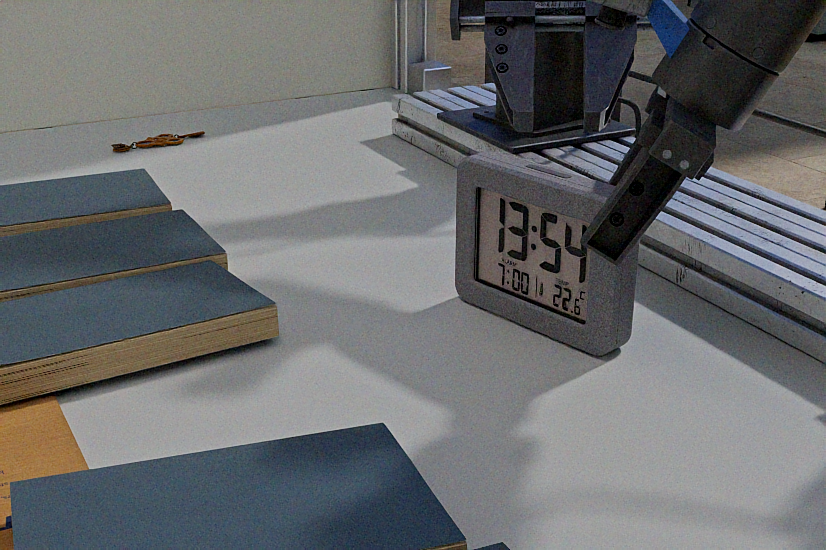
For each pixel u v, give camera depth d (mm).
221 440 583
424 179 993
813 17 571
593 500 533
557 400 623
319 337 696
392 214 907
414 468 520
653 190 616
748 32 570
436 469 557
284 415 607
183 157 1054
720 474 554
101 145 1091
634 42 740
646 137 576
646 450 574
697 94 588
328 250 833
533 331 705
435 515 485
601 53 739
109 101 1172
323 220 894
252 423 599
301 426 596
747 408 615
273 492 499
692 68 587
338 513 485
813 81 4608
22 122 1138
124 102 1180
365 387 636
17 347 624
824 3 568
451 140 1036
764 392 632
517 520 518
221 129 1147
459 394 629
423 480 511
